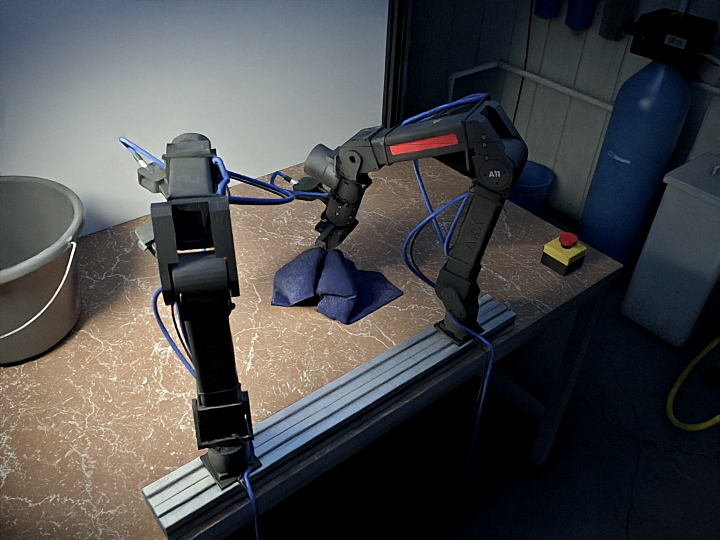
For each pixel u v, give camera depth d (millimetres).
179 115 1487
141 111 1423
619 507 1848
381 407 1098
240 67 1525
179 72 1433
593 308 1526
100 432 1050
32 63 1232
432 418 2083
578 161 2854
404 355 1159
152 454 1019
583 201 2918
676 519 1823
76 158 1383
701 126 2369
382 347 1230
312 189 1177
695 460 1987
